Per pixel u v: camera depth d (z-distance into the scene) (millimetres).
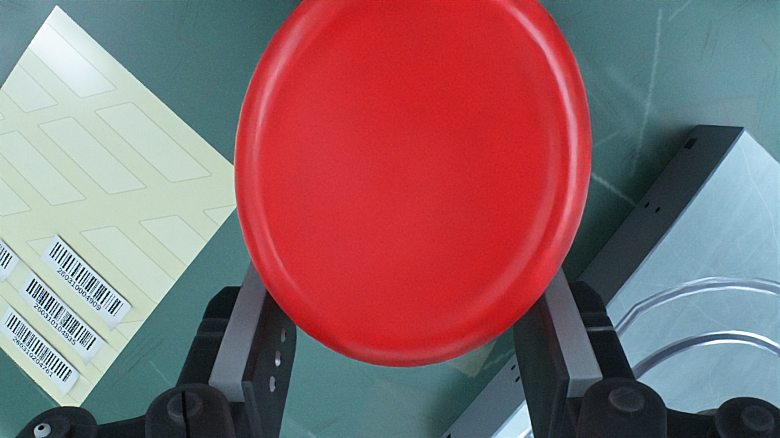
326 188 93
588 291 117
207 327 111
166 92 245
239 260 254
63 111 248
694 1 227
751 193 197
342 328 95
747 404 82
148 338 262
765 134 233
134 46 243
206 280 256
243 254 253
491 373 255
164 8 240
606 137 238
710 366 207
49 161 252
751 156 195
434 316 94
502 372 250
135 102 246
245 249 253
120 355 264
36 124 250
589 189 241
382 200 92
